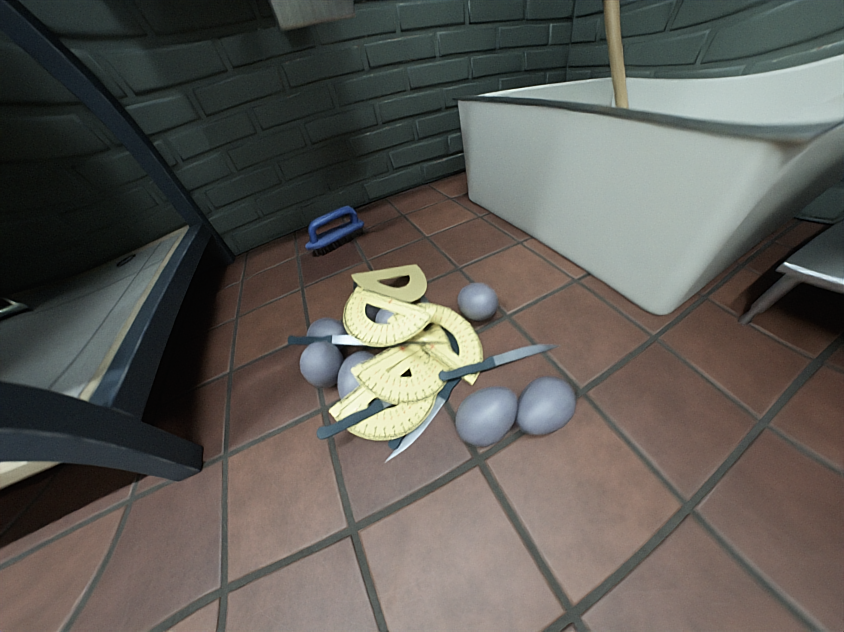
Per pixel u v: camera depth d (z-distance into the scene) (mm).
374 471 284
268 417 348
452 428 306
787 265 254
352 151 701
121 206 513
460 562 216
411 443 300
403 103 672
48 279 525
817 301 331
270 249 710
